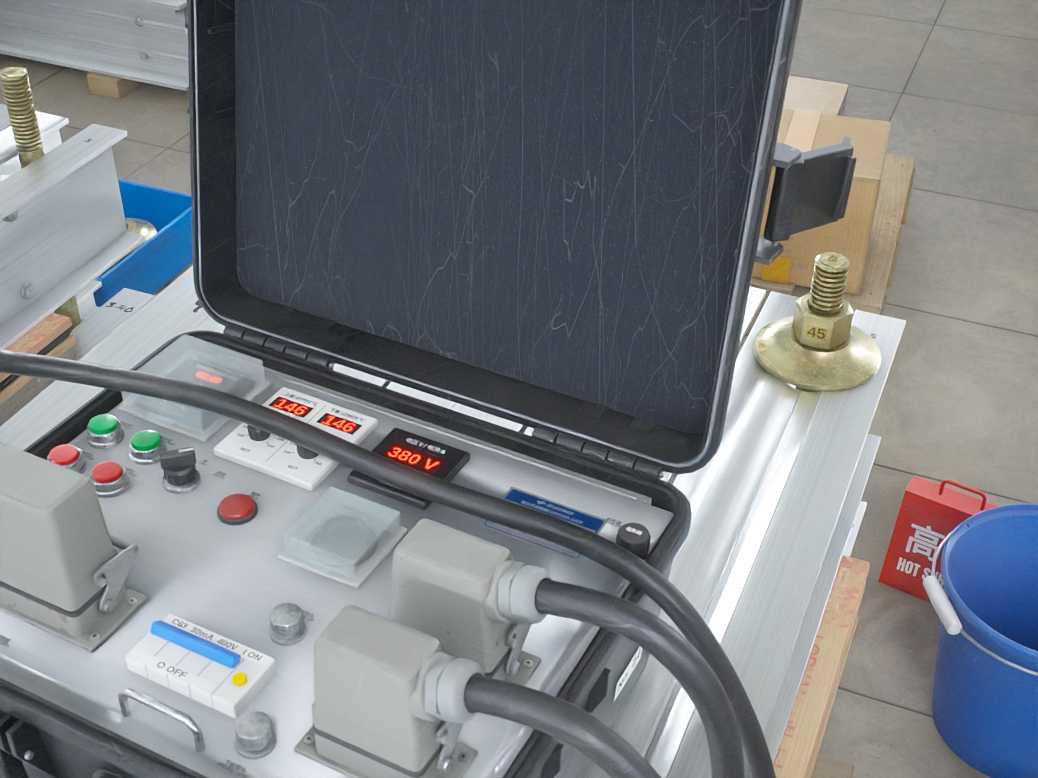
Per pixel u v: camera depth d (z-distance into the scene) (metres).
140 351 1.512
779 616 1.196
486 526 1.030
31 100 1.851
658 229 1.033
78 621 0.922
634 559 0.958
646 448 1.073
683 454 1.065
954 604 1.641
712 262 1.023
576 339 1.104
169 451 1.050
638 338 1.077
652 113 1.000
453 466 1.074
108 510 1.040
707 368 1.059
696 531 1.284
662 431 1.094
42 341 1.846
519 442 1.099
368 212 1.152
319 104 1.133
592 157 1.036
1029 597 1.821
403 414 1.144
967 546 1.750
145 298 2.116
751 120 0.968
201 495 1.055
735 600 1.211
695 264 1.030
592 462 1.077
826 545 1.270
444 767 0.829
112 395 1.145
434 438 1.116
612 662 0.979
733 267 1.017
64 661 0.917
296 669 0.914
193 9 1.108
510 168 1.072
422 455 1.084
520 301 1.115
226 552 1.004
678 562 1.249
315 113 1.138
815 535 1.281
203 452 1.098
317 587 0.976
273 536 1.019
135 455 1.082
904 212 2.863
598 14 0.991
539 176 1.063
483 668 0.873
